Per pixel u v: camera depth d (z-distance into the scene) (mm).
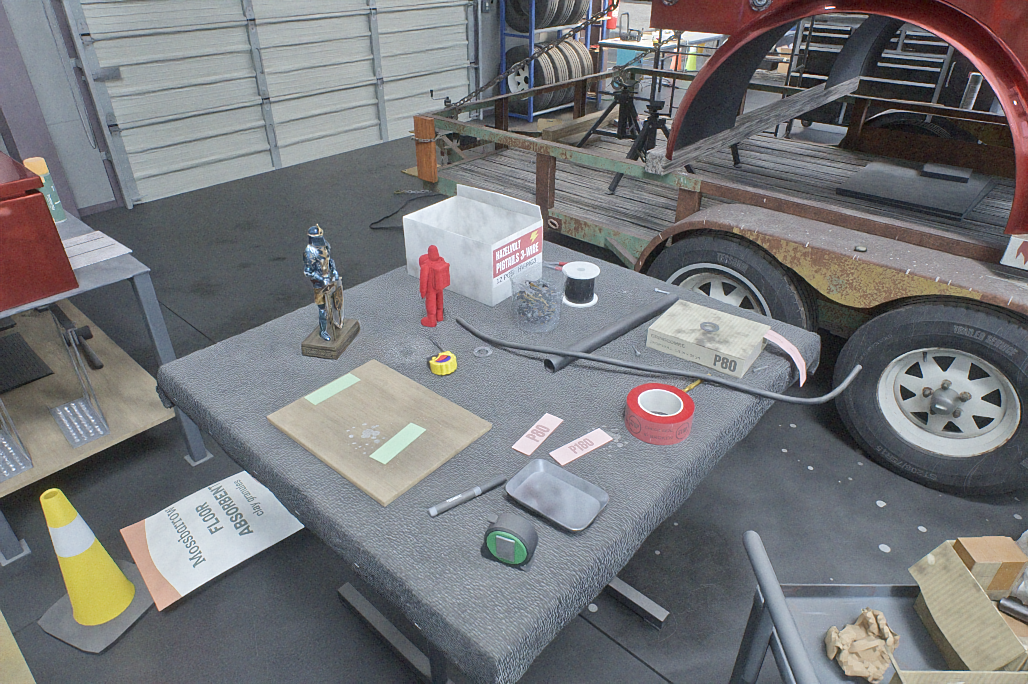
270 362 1410
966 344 2070
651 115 3498
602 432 1199
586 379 1350
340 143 6063
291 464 1137
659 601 1956
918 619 1141
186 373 1375
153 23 4602
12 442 2248
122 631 1861
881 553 2104
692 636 1858
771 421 2679
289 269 3933
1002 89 1849
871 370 2312
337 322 1447
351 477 1090
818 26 5969
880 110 5915
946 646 1071
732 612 1923
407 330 1523
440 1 6278
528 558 922
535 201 3481
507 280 1630
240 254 4124
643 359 1415
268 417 1228
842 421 2677
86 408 2409
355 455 1137
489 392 1313
